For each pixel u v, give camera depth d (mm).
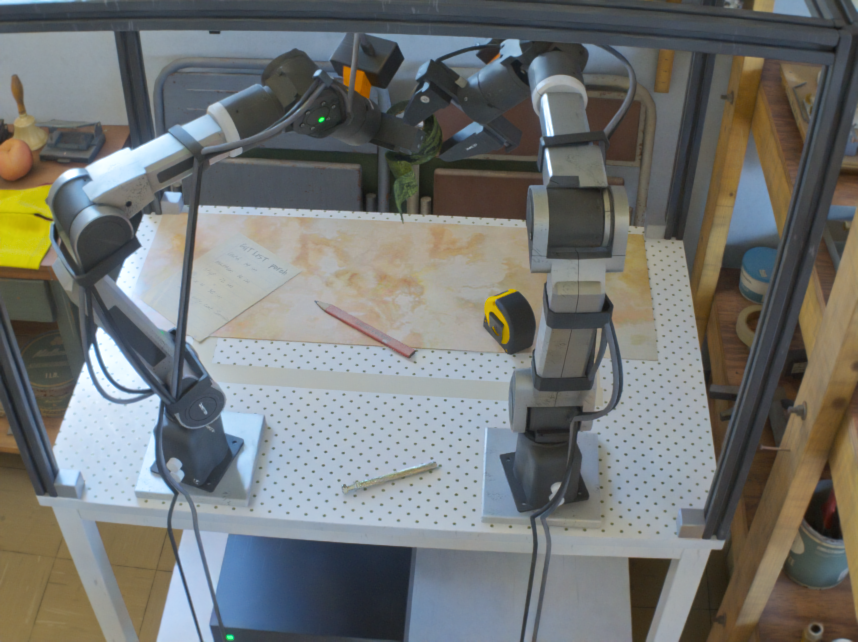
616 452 1414
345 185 2141
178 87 2079
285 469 1389
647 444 1424
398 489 1368
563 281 1076
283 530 1365
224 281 1640
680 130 1613
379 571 1828
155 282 1640
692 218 2283
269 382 1497
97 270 1065
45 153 2126
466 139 1358
